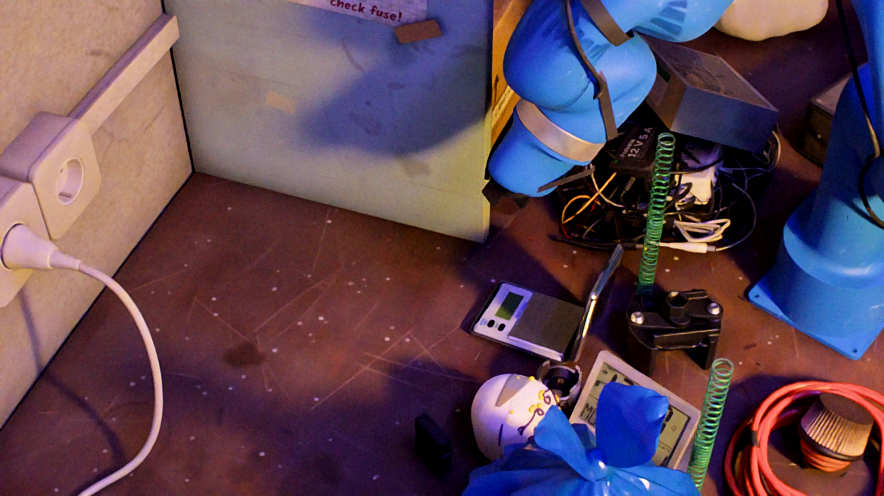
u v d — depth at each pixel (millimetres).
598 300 1079
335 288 1225
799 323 1170
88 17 1082
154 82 1228
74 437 1094
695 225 1215
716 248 1258
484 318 1178
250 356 1162
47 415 1111
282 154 1282
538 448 907
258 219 1297
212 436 1095
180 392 1132
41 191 1007
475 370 1148
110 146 1178
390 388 1134
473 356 1160
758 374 1138
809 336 1170
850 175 1056
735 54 1499
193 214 1304
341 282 1230
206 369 1151
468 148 1182
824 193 1097
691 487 919
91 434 1096
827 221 1105
